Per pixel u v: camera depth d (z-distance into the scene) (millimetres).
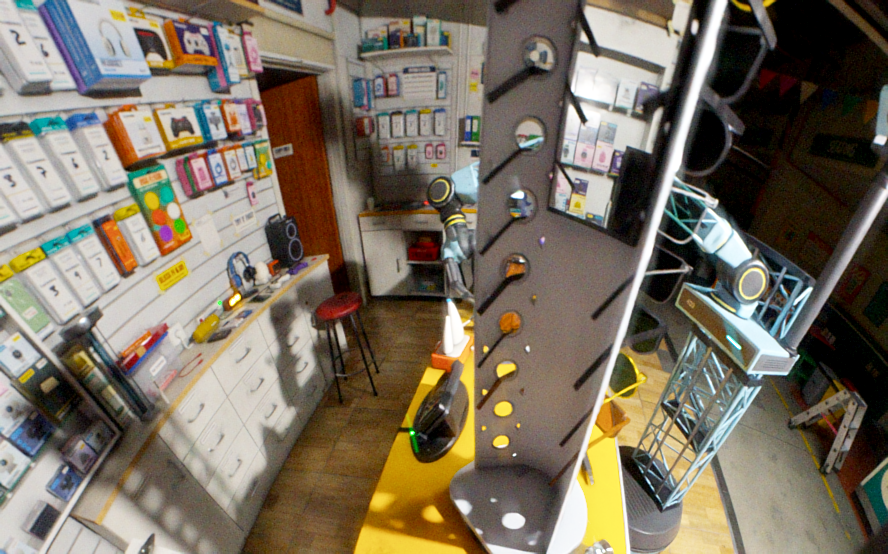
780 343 723
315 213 1846
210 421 1010
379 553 434
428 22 967
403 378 2211
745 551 1889
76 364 423
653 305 3703
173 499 858
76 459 474
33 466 356
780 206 3336
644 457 1665
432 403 506
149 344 664
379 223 2114
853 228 400
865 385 3613
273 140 1242
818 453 2764
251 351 1173
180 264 759
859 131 1396
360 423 1942
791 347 708
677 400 1237
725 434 1160
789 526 2089
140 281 603
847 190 2225
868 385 3548
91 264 373
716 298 759
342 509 1623
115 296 517
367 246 2307
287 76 953
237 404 1166
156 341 691
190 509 962
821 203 2987
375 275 2561
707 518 1968
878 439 3192
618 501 539
